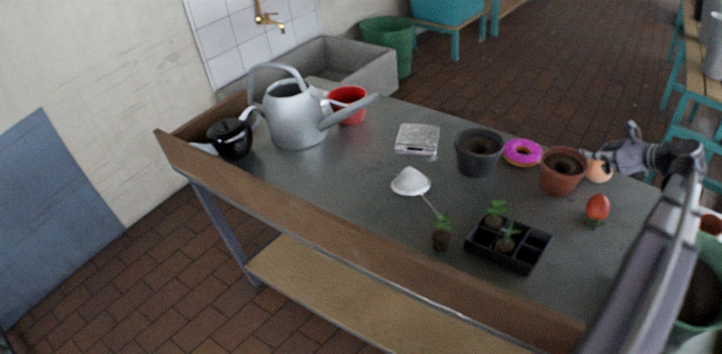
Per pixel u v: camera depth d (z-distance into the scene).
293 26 2.360
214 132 1.096
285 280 1.520
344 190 1.045
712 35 1.316
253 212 1.017
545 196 0.969
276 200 0.879
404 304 1.404
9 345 1.387
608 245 0.836
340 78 2.610
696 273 0.675
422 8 2.900
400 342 1.294
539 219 0.918
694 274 0.678
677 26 2.710
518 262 0.790
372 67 2.215
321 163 1.127
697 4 1.936
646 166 0.711
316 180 1.080
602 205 0.851
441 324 1.329
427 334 1.306
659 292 0.384
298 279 1.520
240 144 1.106
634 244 0.515
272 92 1.169
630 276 0.437
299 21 2.377
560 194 0.947
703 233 0.688
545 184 0.952
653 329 0.376
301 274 1.536
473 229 0.862
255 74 2.274
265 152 1.184
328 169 1.107
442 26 2.892
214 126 1.118
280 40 2.337
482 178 1.035
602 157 0.779
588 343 0.384
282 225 0.959
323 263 1.567
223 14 1.946
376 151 1.146
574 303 0.743
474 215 0.948
